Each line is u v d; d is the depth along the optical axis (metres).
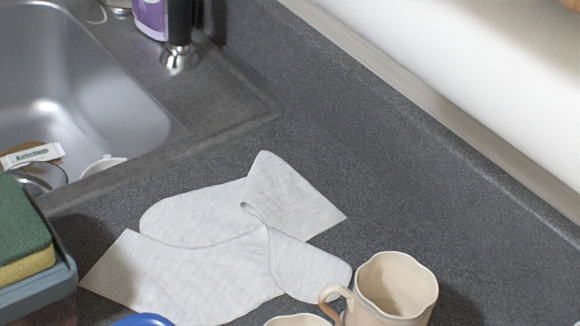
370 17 0.467
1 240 0.627
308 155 0.905
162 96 0.960
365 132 0.884
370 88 0.850
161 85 0.976
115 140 1.092
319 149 0.915
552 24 0.394
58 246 0.667
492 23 0.409
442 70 0.436
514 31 0.401
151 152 0.882
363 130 0.885
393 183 0.877
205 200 0.833
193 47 1.003
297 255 0.777
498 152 0.762
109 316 0.715
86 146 1.139
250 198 0.818
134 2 1.034
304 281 0.760
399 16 0.448
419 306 0.690
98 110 1.106
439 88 0.452
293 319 0.619
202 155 0.890
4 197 0.663
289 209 0.832
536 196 0.738
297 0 0.933
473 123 0.775
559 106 0.383
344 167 0.895
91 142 1.142
